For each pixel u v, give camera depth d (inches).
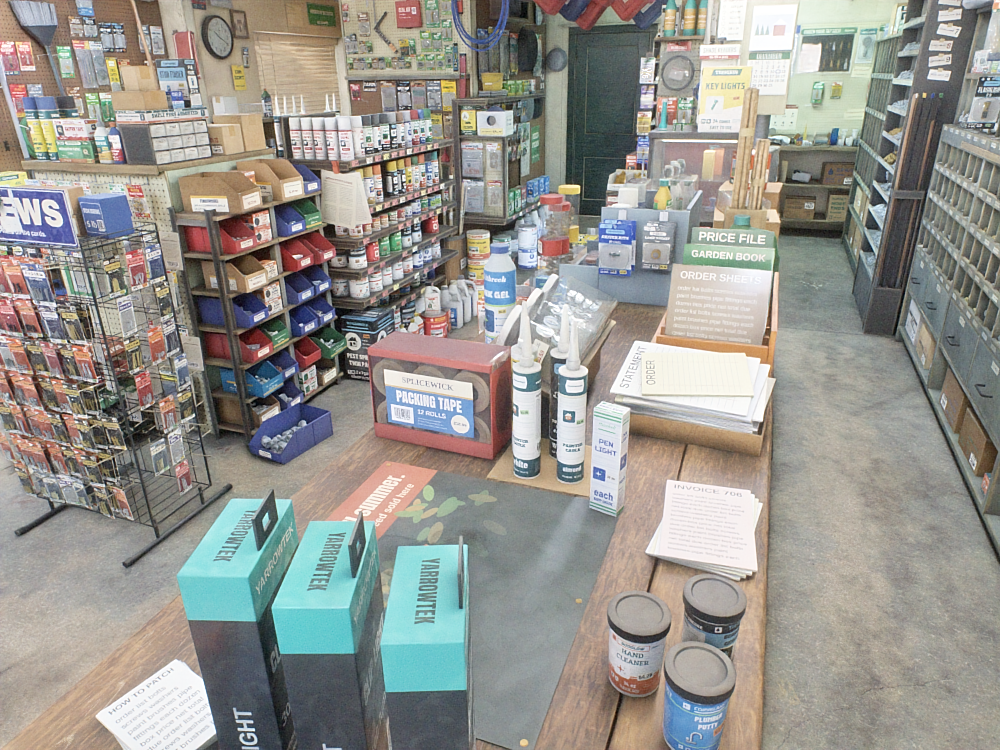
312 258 136.83
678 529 42.99
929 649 82.84
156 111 113.70
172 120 117.00
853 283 212.69
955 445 118.80
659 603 32.08
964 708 75.14
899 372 158.30
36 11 180.34
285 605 21.42
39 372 92.74
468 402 51.01
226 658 24.18
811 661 81.43
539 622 36.66
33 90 183.19
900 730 72.77
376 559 25.62
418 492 48.27
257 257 134.73
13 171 177.18
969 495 112.46
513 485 48.91
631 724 30.91
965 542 101.36
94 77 198.38
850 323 189.25
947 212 143.01
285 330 134.78
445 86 245.49
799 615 88.33
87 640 86.26
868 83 273.88
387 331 157.83
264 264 127.61
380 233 152.63
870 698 76.52
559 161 329.67
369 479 49.93
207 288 123.24
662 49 188.60
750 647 34.92
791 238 285.66
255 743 25.83
